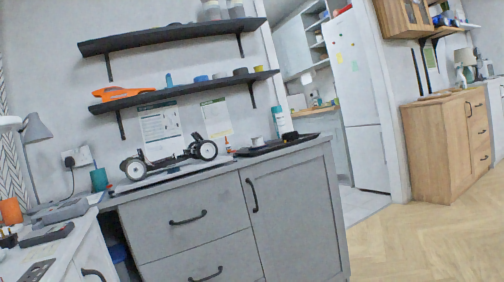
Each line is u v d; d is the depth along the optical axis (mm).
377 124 2395
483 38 2616
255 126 1583
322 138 1212
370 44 2025
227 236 1055
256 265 1104
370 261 1500
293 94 4093
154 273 942
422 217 1802
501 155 2203
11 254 452
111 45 1183
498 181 1868
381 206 2226
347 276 1308
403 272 1292
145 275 929
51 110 1157
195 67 1443
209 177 1027
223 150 1510
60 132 1178
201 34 1409
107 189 1176
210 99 1478
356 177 2744
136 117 1328
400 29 1843
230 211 1059
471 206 1678
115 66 1279
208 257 1024
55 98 1164
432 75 2315
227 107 1516
